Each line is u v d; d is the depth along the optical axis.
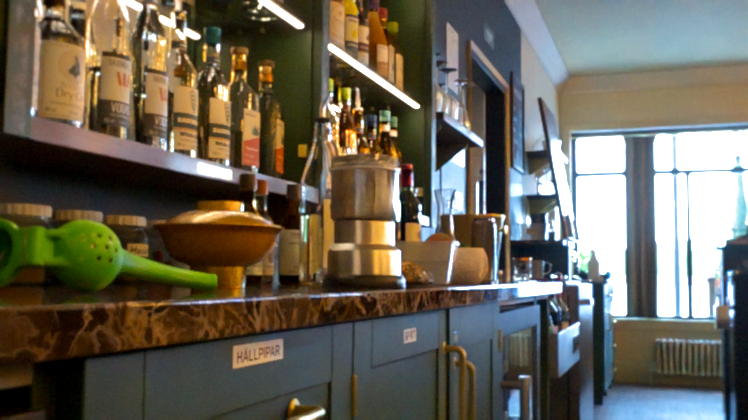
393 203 1.165
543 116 5.118
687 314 7.228
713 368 6.918
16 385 0.465
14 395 0.480
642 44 6.468
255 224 0.973
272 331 0.730
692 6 5.552
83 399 0.488
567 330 2.796
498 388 1.680
